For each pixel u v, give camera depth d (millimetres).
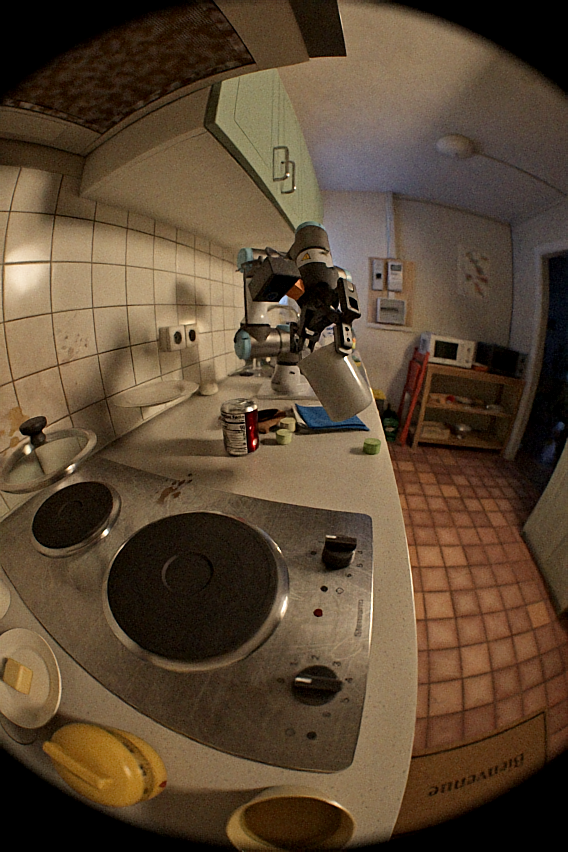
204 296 762
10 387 225
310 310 341
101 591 164
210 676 114
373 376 2463
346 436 506
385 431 2385
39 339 267
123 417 505
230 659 127
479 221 1447
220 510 300
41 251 210
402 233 1788
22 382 248
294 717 85
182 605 164
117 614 139
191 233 600
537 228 943
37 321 254
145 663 111
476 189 1055
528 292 1392
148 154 188
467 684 392
